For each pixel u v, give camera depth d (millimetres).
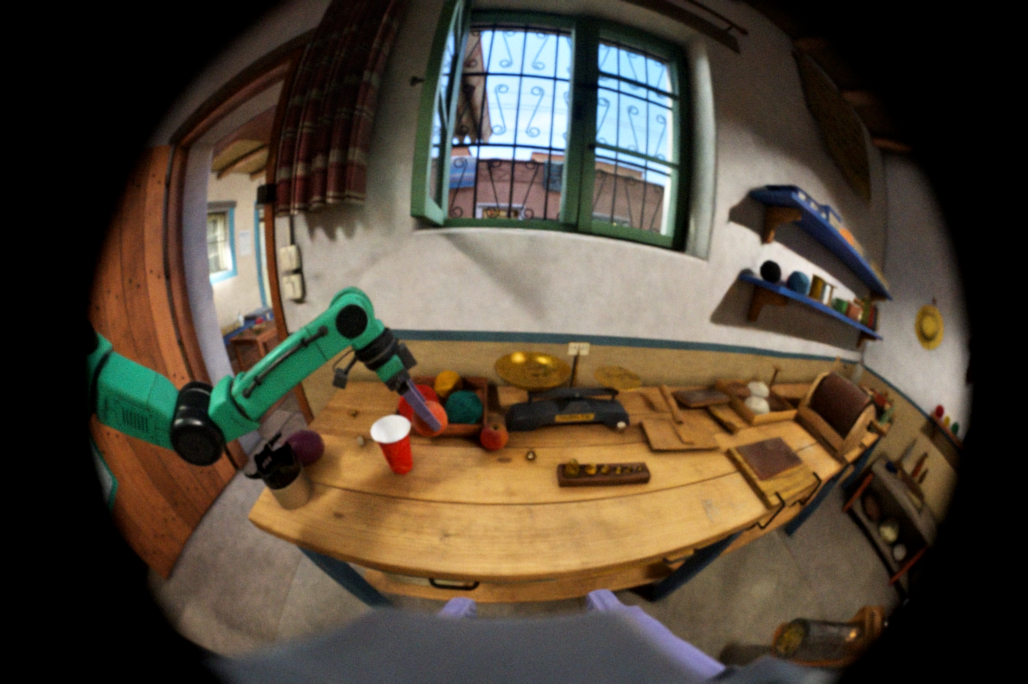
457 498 467
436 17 294
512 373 649
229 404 185
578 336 824
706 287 776
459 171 6079
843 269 743
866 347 1009
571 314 791
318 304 693
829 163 479
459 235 663
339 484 440
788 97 360
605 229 811
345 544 328
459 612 78
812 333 906
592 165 709
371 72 327
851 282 778
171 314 534
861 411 434
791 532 878
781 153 519
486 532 408
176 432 116
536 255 706
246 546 641
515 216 11350
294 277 614
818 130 401
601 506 469
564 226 827
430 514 426
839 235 480
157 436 93
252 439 1226
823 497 735
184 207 409
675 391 832
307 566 727
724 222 672
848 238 513
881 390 836
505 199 6714
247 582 483
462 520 424
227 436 192
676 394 821
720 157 566
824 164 490
